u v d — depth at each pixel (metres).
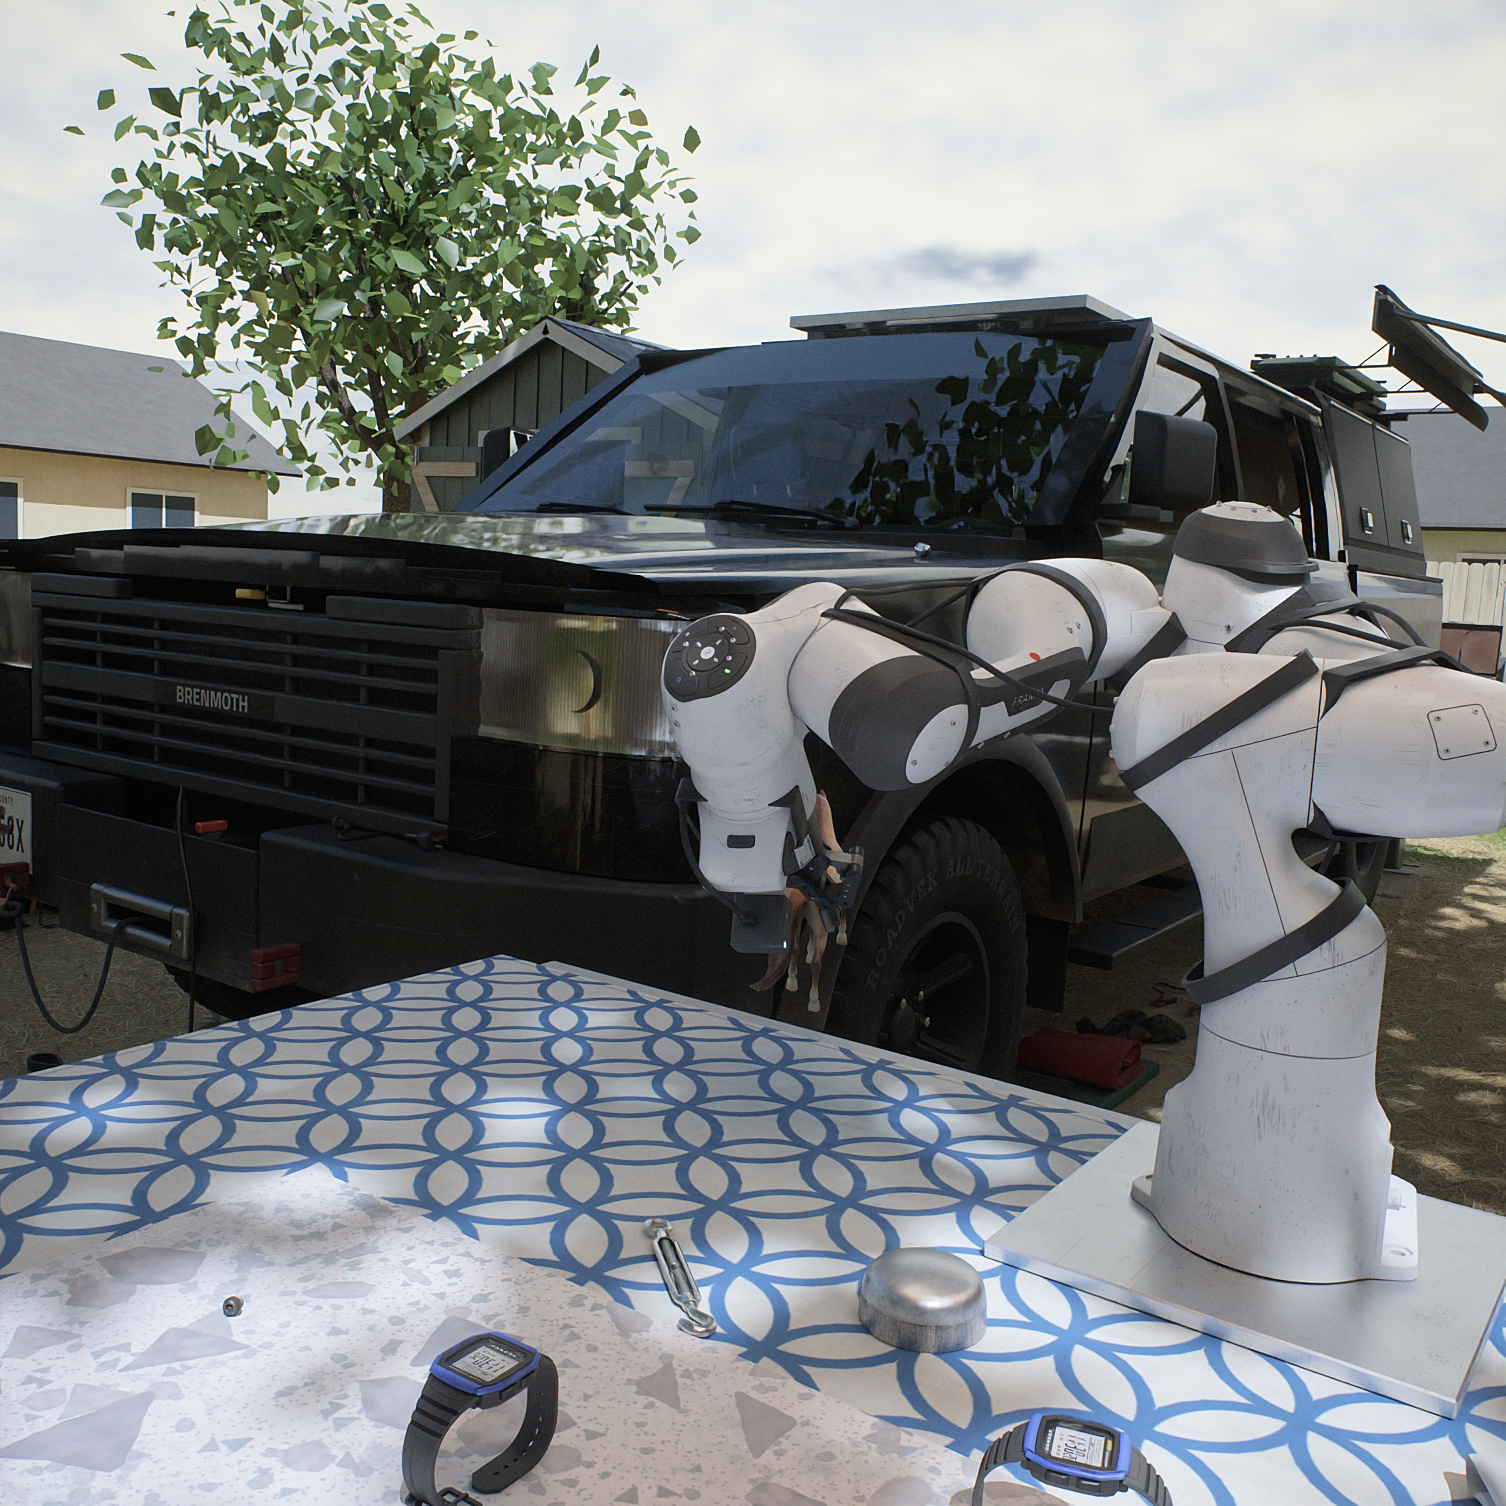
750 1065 1.272
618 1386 0.754
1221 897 0.914
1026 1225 0.951
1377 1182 0.899
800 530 3.226
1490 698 0.854
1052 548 3.081
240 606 2.586
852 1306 0.857
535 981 1.495
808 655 1.007
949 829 2.654
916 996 2.749
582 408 4.328
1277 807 0.889
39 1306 0.803
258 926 2.253
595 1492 0.666
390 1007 1.382
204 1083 1.160
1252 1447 0.735
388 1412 0.720
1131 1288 0.872
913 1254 0.851
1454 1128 3.430
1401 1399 0.782
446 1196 0.976
